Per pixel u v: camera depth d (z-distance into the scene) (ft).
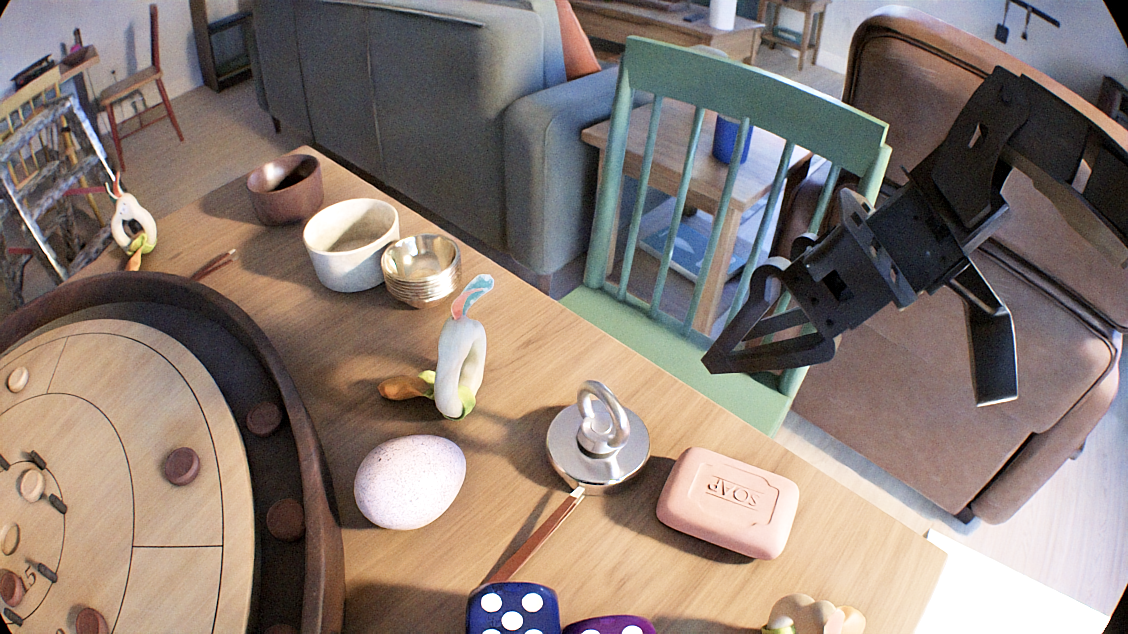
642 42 2.344
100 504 1.005
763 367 0.878
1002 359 0.693
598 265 3.118
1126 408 4.159
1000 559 3.189
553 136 3.987
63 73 5.482
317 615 0.867
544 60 4.252
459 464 1.163
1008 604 1.235
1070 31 6.586
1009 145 0.604
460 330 1.231
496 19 3.719
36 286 5.450
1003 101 0.588
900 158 2.351
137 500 1.038
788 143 2.190
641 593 1.072
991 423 2.840
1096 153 0.535
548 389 1.475
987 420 2.858
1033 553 3.147
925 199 0.728
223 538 1.010
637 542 1.162
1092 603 2.567
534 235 4.574
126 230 6.351
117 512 1.002
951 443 3.151
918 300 2.819
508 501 1.234
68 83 7.989
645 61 2.397
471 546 1.147
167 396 1.282
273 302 1.694
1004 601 1.248
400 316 1.660
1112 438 3.873
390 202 2.119
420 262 1.710
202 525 1.025
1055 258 1.929
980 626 1.206
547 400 1.449
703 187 3.472
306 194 1.973
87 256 4.345
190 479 1.090
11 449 1.050
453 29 3.961
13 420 1.128
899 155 2.344
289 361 1.514
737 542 1.087
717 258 3.809
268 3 5.992
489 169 4.574
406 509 1.053
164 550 0.959
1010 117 0.583
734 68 2.175
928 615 1.283
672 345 2.902
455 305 1.228
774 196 2.333
